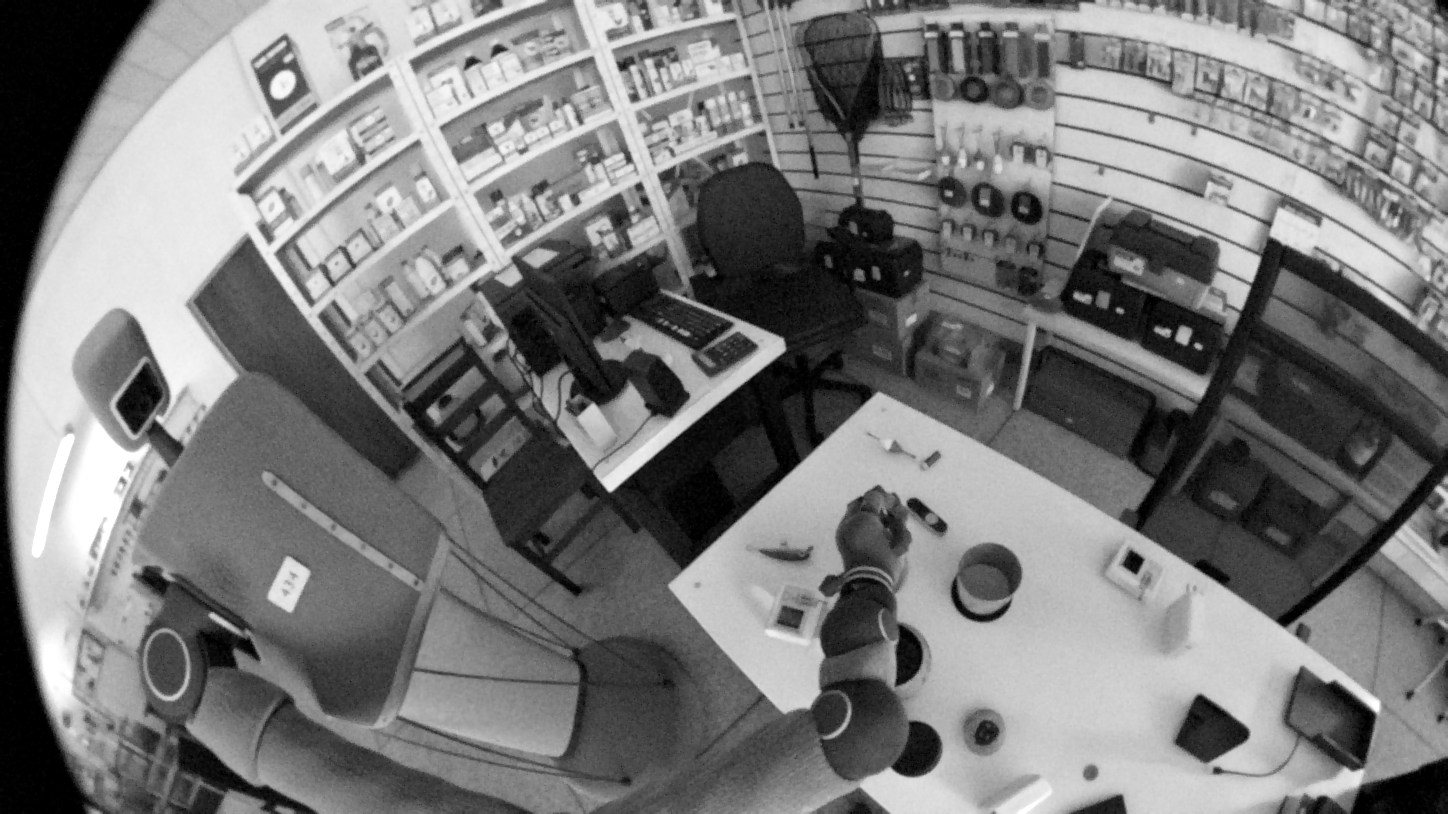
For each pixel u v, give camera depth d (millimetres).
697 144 1769
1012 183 1348
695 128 1778
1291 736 316
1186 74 631
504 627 966
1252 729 356
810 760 305
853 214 1698
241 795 935
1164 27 583
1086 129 1021
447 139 1815
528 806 1111
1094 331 1265
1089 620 548
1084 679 499
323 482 414
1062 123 1058
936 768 481
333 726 1345
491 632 905
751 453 1934
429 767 1213
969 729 486
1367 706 241
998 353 1771
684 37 1819
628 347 1179
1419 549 475
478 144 1197
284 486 345
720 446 1301
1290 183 595
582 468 1450
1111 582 572
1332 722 278
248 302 1308
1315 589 465
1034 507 685
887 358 2022
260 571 289
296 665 345
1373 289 493
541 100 1256
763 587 706
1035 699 504
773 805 303
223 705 169
